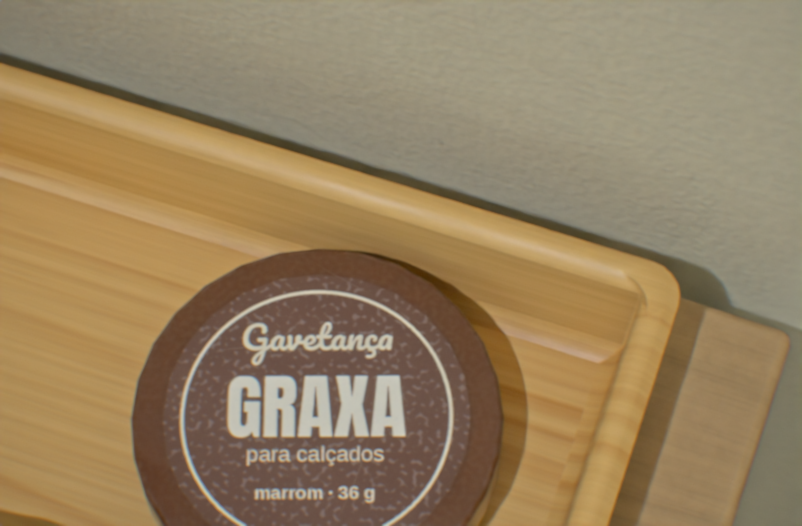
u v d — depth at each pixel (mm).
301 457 490
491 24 496
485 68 513
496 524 509
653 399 529
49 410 521
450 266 517
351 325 502
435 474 488
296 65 544
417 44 515
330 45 529
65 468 515
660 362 533
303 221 522
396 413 493
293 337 501
